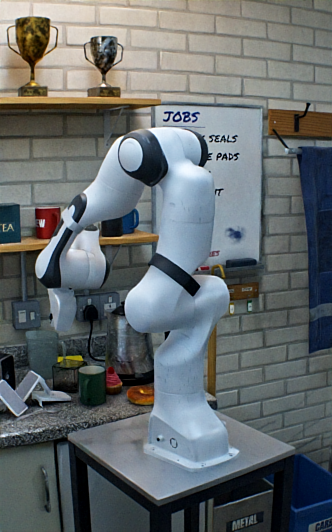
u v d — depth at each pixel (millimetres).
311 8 2407
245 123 2345
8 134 1997
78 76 2061
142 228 2256
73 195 2127
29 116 2016
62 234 1490
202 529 1928
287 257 2544
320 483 2569
